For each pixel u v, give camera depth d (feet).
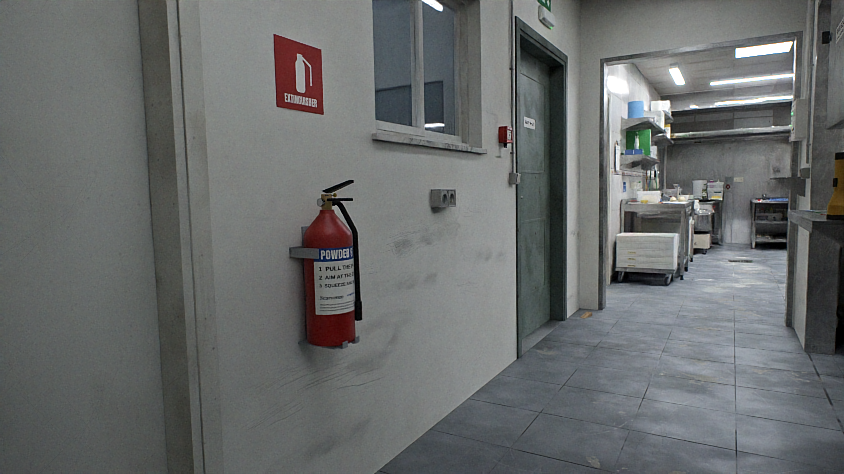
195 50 4.330
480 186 9.399
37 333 3.743
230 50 4.678
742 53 21.962
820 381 9.592
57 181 3.830
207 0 4.463
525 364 10.857
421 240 7.650
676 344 12.018
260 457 5.094
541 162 13.518
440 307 8.203
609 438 7.570
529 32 11.315
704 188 32.792
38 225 3.732
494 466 6.872
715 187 33.148
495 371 10.216
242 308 4.862
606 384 9.658
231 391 4.777
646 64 23.584
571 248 14.887
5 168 3.555
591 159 15.325
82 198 3.981
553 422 8.128
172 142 4.232
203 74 4.446
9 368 3.602
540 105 13.338
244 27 4.805
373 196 6.599
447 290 8.393
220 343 4.661
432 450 7.328
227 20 4.643
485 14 9.408
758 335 12.598
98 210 4.083
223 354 4.691
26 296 3.679
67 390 3.922
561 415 8.373
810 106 11.172
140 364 4.405
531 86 12.713
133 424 4.366
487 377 9.881
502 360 10.520
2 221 3.547
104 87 4.100
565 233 14.165
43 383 3.783
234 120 4.734
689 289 18.395
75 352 3.964
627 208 21.045
